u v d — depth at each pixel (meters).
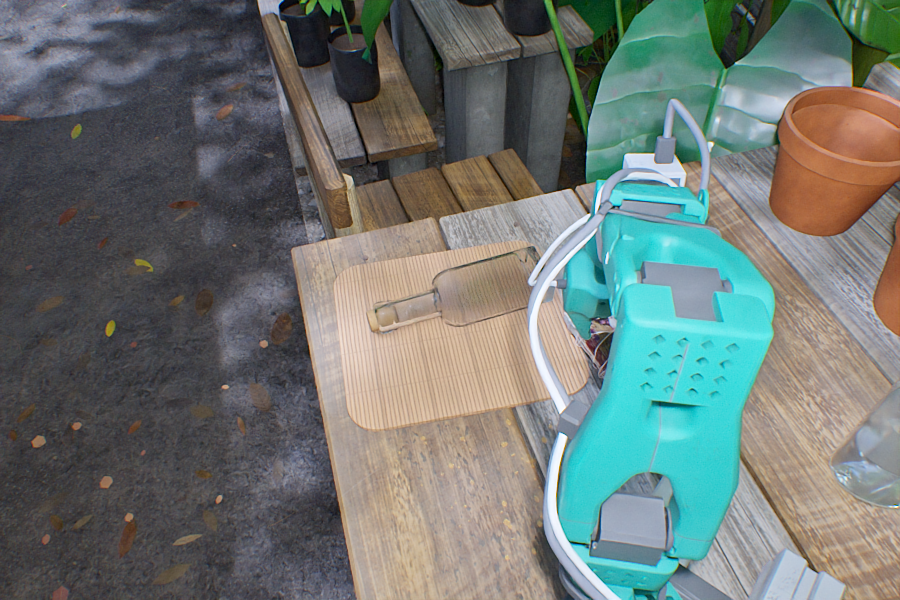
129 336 1.585
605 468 0.274
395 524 0.483
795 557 0.422
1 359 1.550
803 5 0.762
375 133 1.403
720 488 0.270
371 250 0.662
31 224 1.844
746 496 0.490
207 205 1.880
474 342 0.580
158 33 2.517
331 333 0.596
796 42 0.770
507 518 0.483
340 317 0.602
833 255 0.643
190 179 1.956
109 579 1.221
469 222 0.685
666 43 0.813
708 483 0.269
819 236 0.660
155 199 1.902
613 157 0.853
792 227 0.666
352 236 0.676
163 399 1.469
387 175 1.518
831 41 0.753
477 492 0.497
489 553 0.468
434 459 0.515
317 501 1.308
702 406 0.247
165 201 1.896
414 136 1.393
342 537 1.261
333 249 0.665
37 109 2.209
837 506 0.483
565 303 0.459
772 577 0.415
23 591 1.211
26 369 1.530
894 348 0.571
